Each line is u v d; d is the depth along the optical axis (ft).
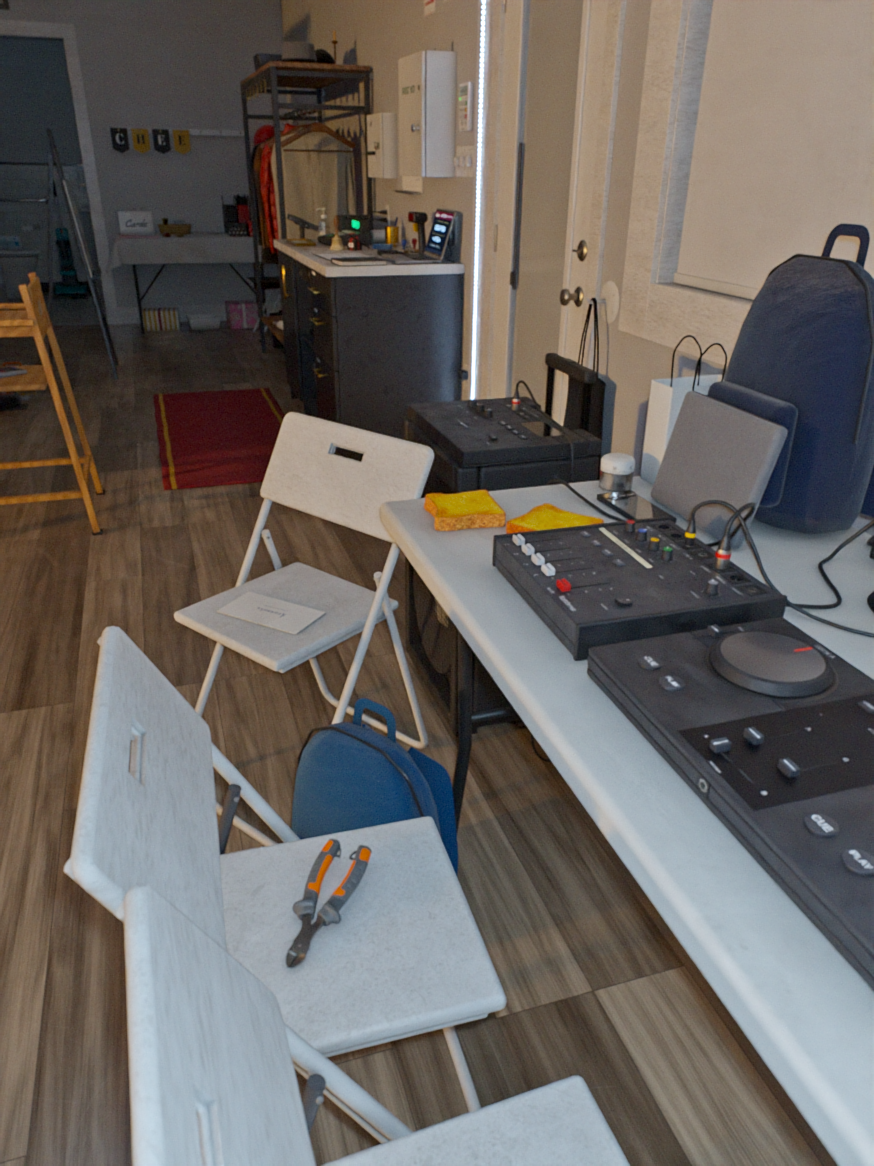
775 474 4.529
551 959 5.157
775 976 2.151
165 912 2.232
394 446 5.816
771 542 4.643
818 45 5.951
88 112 22.862
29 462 11.761
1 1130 4.241
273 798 6.433
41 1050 4.613
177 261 23.022
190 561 10.250
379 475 5.849
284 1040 2.417
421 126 12.076
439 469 6.461
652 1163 4.124
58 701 7.566
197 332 24.095
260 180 18.339
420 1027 3.139
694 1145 4.202
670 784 2.810
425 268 12.362
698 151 7.303
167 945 2.133
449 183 12.727
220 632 5.682
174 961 2.115
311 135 16.675
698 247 7.450
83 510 11.710
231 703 7.560
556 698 3.256
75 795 6.448
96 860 2.313
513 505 5.114
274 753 6.924
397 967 3.325
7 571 9.946
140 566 10.108
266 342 22.888
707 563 3.969
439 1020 3.153
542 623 3.791
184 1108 1.774
